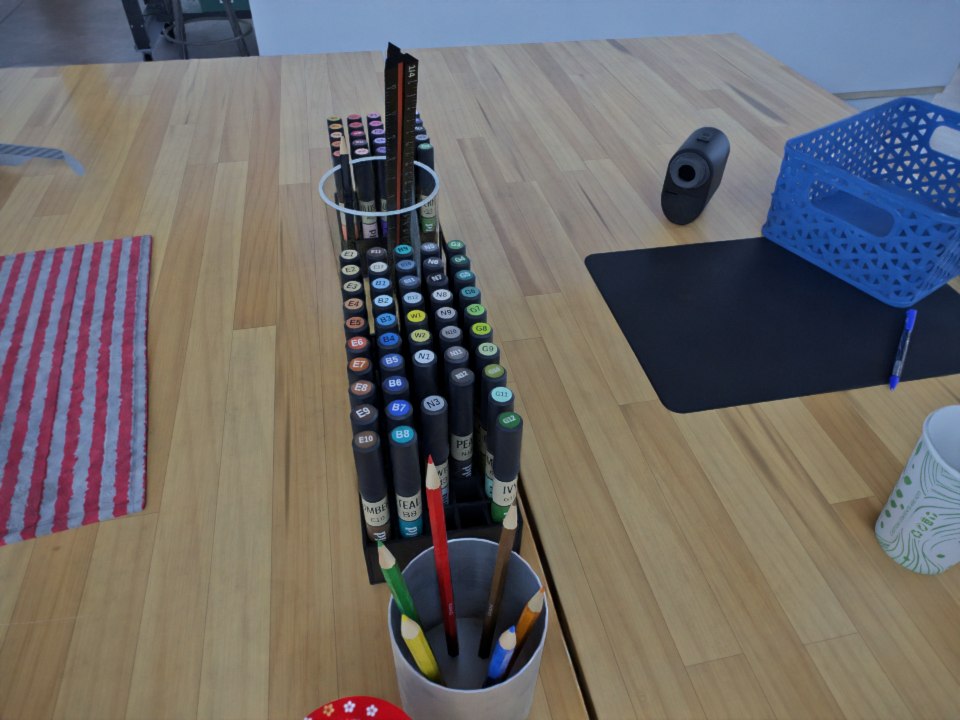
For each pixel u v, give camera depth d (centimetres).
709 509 50.9
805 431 57.0
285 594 45.0
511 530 34.6
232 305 68.2
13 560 46.4
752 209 85.2
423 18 147.4
